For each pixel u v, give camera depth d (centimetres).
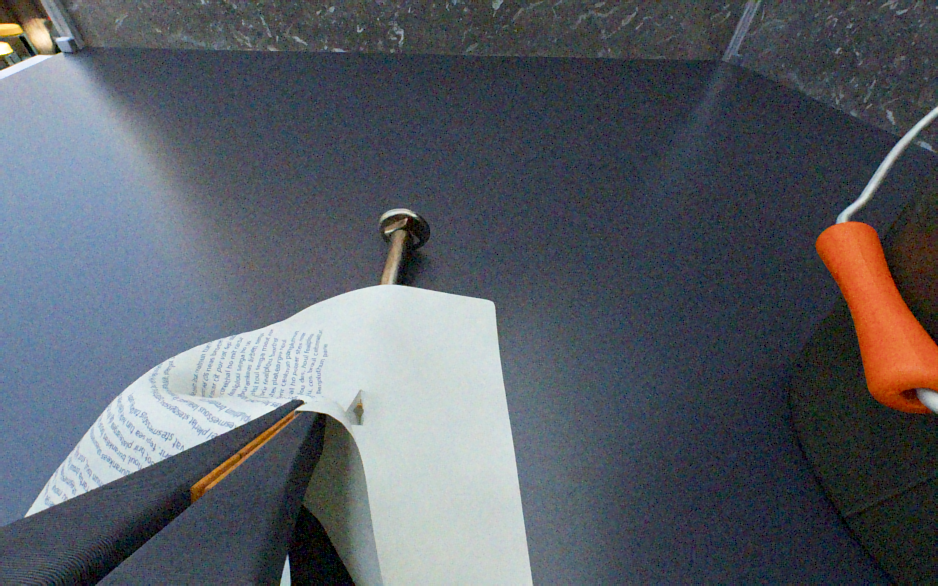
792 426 22.8
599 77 72.3
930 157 53.2
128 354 23.9
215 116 50.2
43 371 22.7
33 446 19.7
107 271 28.9
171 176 39.1
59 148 42.0
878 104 60.7
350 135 48.3
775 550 18.1
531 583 16.7
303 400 13.2
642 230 36.6
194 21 68.9
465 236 34.5
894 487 16.3
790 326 28.6
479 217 36.7
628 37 81.2
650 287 30.9
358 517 12.1
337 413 11.3
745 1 79.8
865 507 17.5
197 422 13.4
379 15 72.3
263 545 5.2
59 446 19.8
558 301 29.2
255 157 42.9
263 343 21.7
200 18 68.7
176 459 7.3
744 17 81.2
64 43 65.3
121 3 65.8
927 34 54.6
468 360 24.2
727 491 19.9
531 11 75.5
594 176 43.9
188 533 5.3
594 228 36.5
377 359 22.1
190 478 6.7
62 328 25.0
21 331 24.7
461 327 25.6
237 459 7.9
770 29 77.4
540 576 16.9
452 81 65.9
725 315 29.1
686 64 82.8
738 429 22.5
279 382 20.8
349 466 12.6
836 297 31.2
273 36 72.1
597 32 79.7
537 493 19.4
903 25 57.1
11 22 298.1
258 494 6.4
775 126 58.6
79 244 30.9
